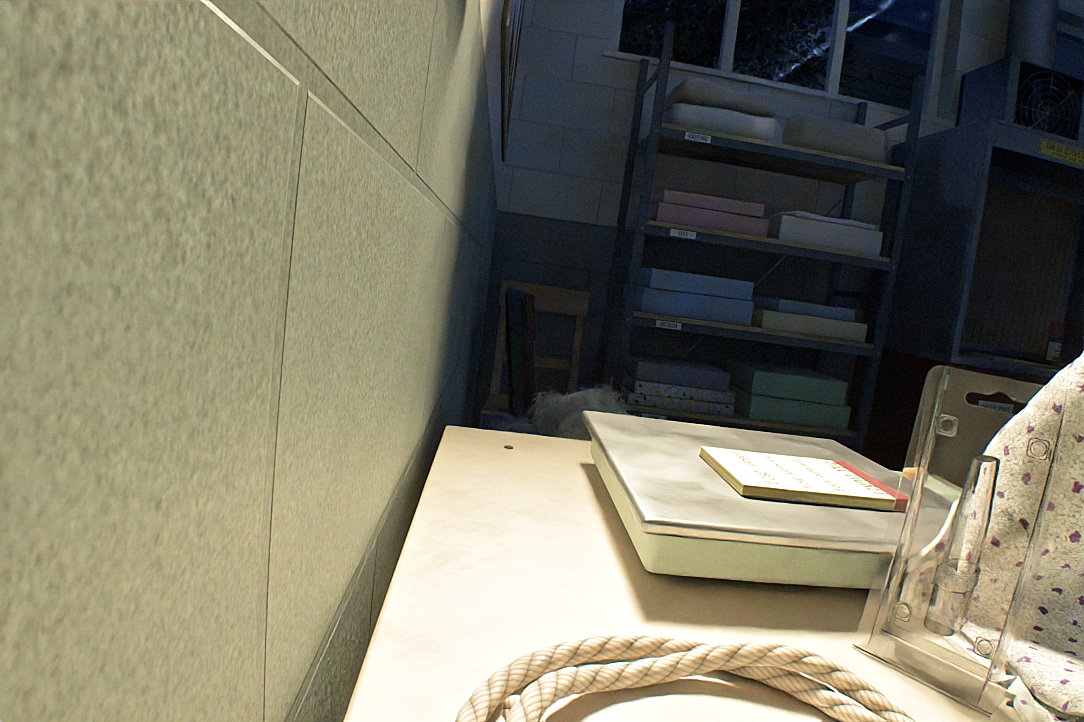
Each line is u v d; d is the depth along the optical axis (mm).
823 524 375
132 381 95
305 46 152
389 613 304
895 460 2683
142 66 85
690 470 454
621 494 450
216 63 108
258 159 134
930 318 2564
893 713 250
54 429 77
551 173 2884
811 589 391
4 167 62
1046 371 2449
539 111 2843
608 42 2823
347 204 216
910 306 2708
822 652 317
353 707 235
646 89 2675
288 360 173
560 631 309
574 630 312
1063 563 323
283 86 142
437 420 765
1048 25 2635
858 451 2634
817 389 2623
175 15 91
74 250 77
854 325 2585
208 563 133
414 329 439
